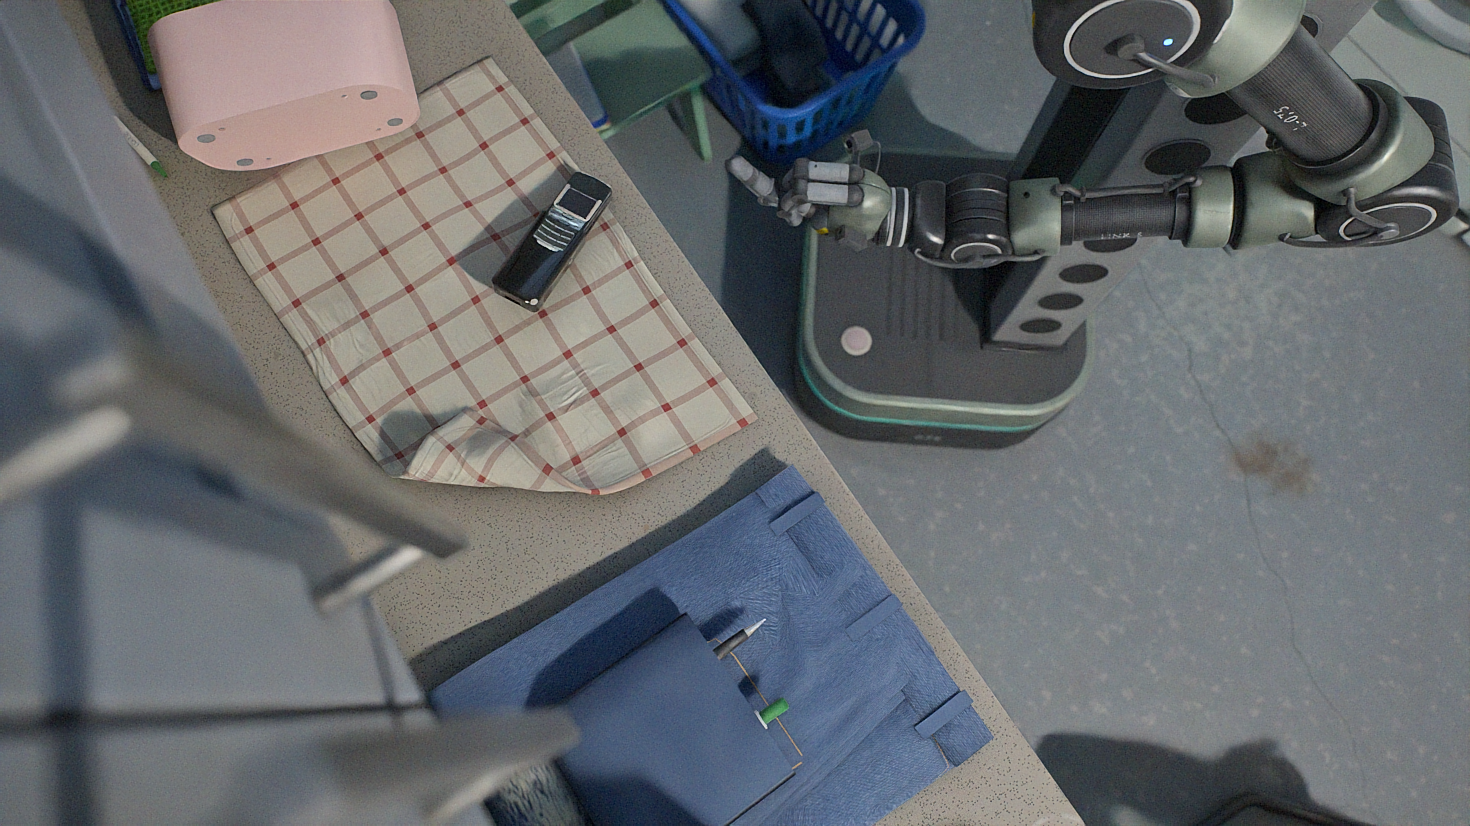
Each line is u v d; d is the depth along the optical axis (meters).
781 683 0.699
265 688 0.194
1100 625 1.616
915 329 1.505
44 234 0.246
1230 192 0.835
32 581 0.144
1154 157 0.970
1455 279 1.803
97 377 0.118
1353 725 1.564
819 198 0.879
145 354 0.125
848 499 0.763
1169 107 0.891
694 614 0.713
